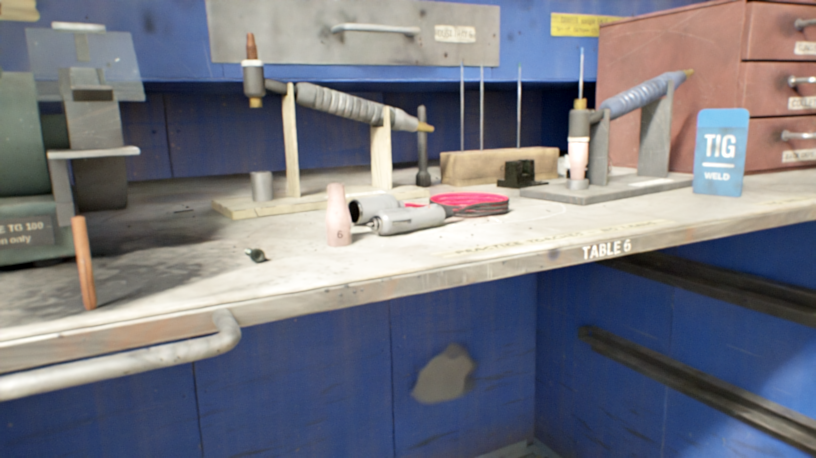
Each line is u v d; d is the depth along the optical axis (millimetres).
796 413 1029
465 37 856
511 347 1635
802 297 995
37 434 1114
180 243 459
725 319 1135
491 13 870
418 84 937
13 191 406
